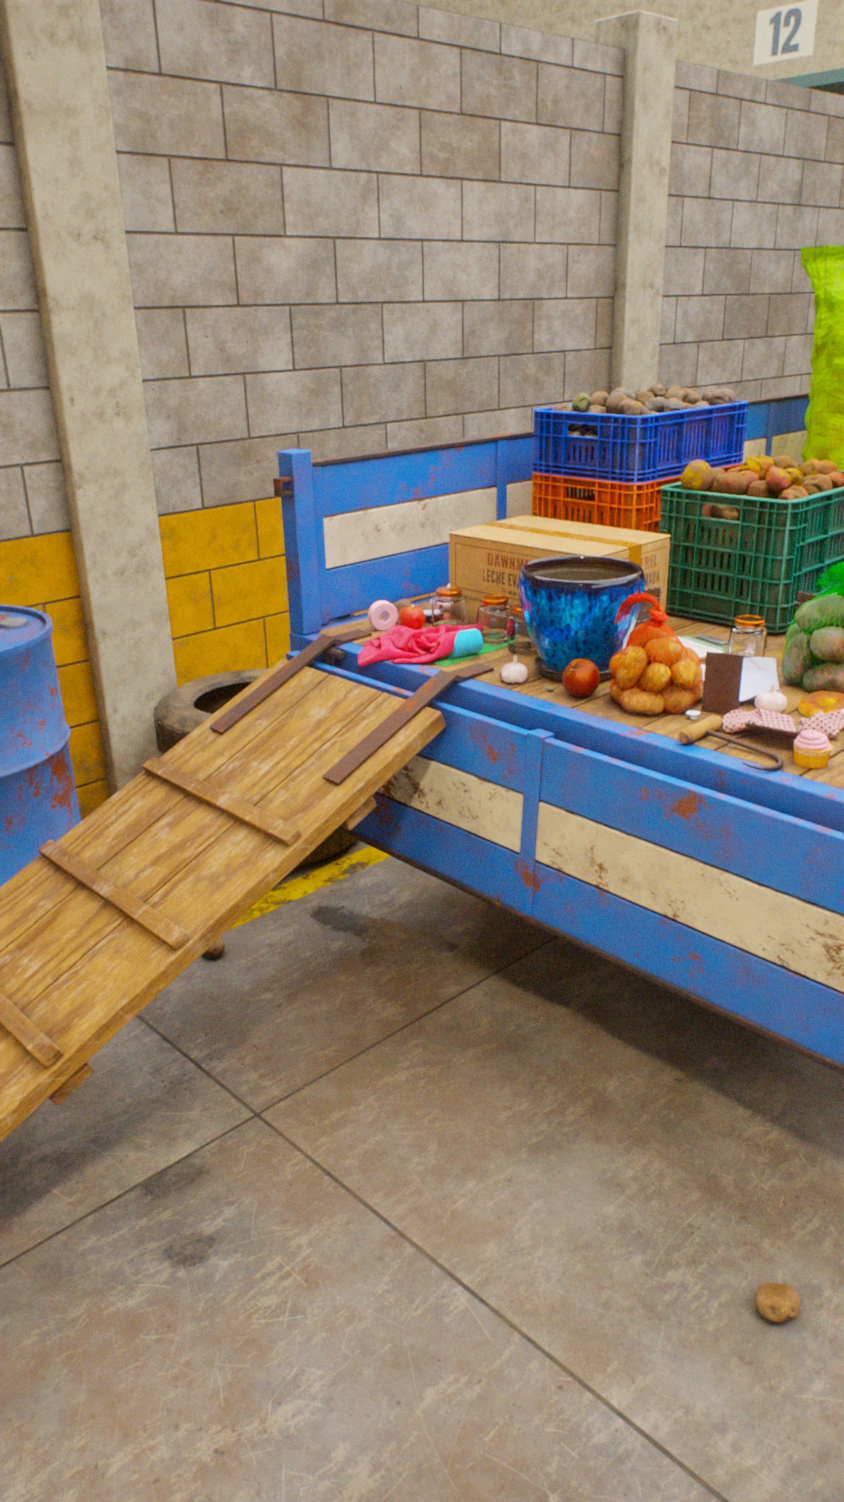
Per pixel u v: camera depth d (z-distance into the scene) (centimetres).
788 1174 213.5
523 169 406.2
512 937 295.6
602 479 276.5
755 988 183.6
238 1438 166.2
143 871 210.9
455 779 226.7
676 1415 168.0
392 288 379.1
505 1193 210.6
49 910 211.3
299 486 250.8
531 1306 186.8
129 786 235.2
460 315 404.0
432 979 278.0
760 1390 171.5
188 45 307.4
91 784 349.3
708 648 244.8
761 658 229.7
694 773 190.0
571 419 279.8
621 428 268.6
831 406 363.6
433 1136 225.5
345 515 266.6
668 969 196.4
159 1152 223.1
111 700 339.3
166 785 231.0
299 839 203.5
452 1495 157.5
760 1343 179.2
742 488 257.8
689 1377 173.8
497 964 283.7
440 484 285.7
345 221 358.7
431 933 298.4
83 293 299.6
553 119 409.9
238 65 319.1
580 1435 165.4
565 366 450.9
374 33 347.5
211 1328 184.2
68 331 299.6
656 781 189.2
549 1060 247.3
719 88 471.4
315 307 359.5
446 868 235.0
